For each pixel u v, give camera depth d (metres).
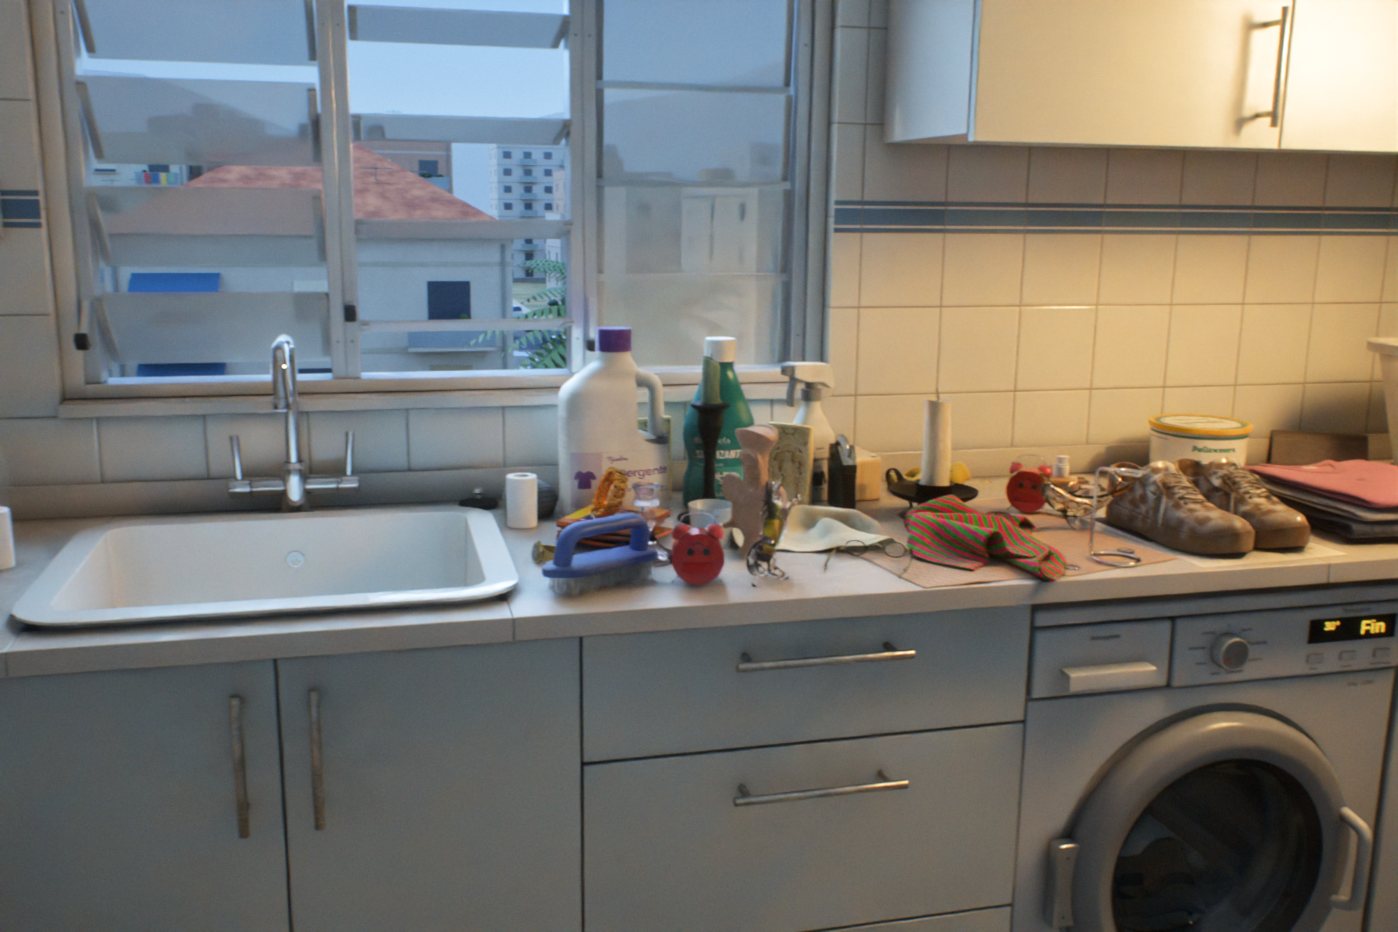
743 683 1.589
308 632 1.403
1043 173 2.176
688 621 1.511
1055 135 1.813
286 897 1.499
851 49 2.052
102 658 1.354
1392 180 2.349
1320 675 1.821
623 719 1.559
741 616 1.526
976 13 1.762
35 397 1.858
